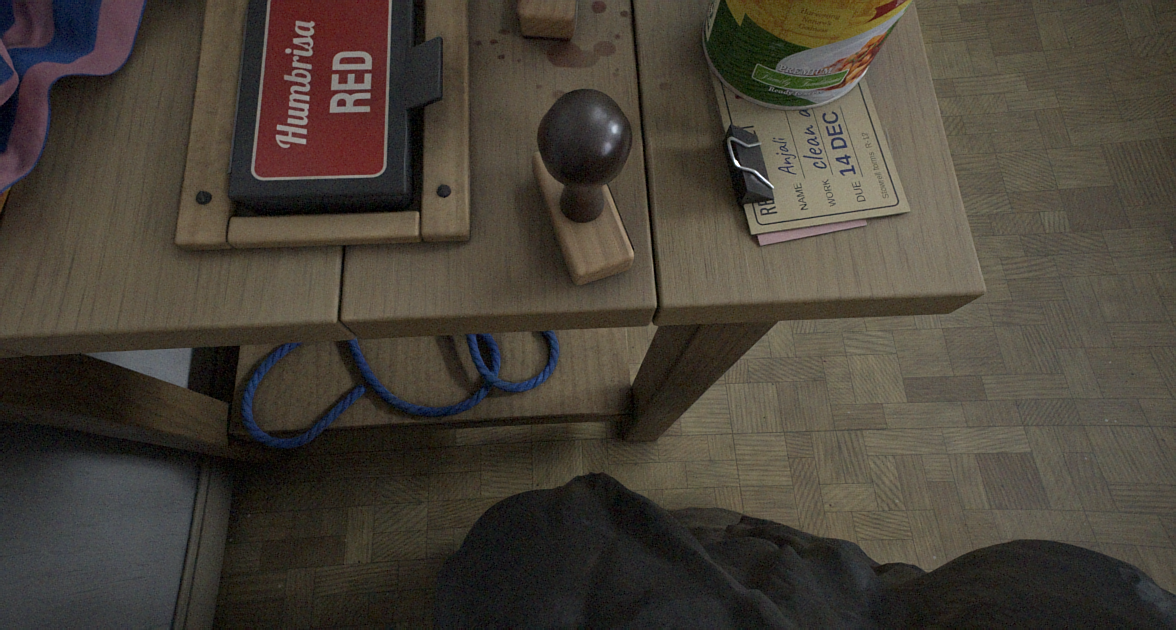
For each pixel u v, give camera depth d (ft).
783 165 0.933
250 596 3.029
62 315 0.868
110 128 0.955
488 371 2.644
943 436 3.263
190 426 2.407
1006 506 3.165
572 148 0.674
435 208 0.890
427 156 0.915
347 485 3.178
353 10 0.950
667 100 0.976
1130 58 3.938
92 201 0.919
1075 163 3.739
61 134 0.951
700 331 1.412
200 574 2.898
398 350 2.748
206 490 2.971
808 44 0.839
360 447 3.235
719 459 3.220
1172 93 3.860
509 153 0.948
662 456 3.222
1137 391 3.343
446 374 2.715
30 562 2.116
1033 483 3.199
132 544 2.516
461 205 0.891
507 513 1.308
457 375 2.714
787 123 0.954
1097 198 3.671
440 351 2.747
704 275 0.888
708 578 1.042
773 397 3.318
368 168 0.870
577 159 0.679
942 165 0.941
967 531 3.127
